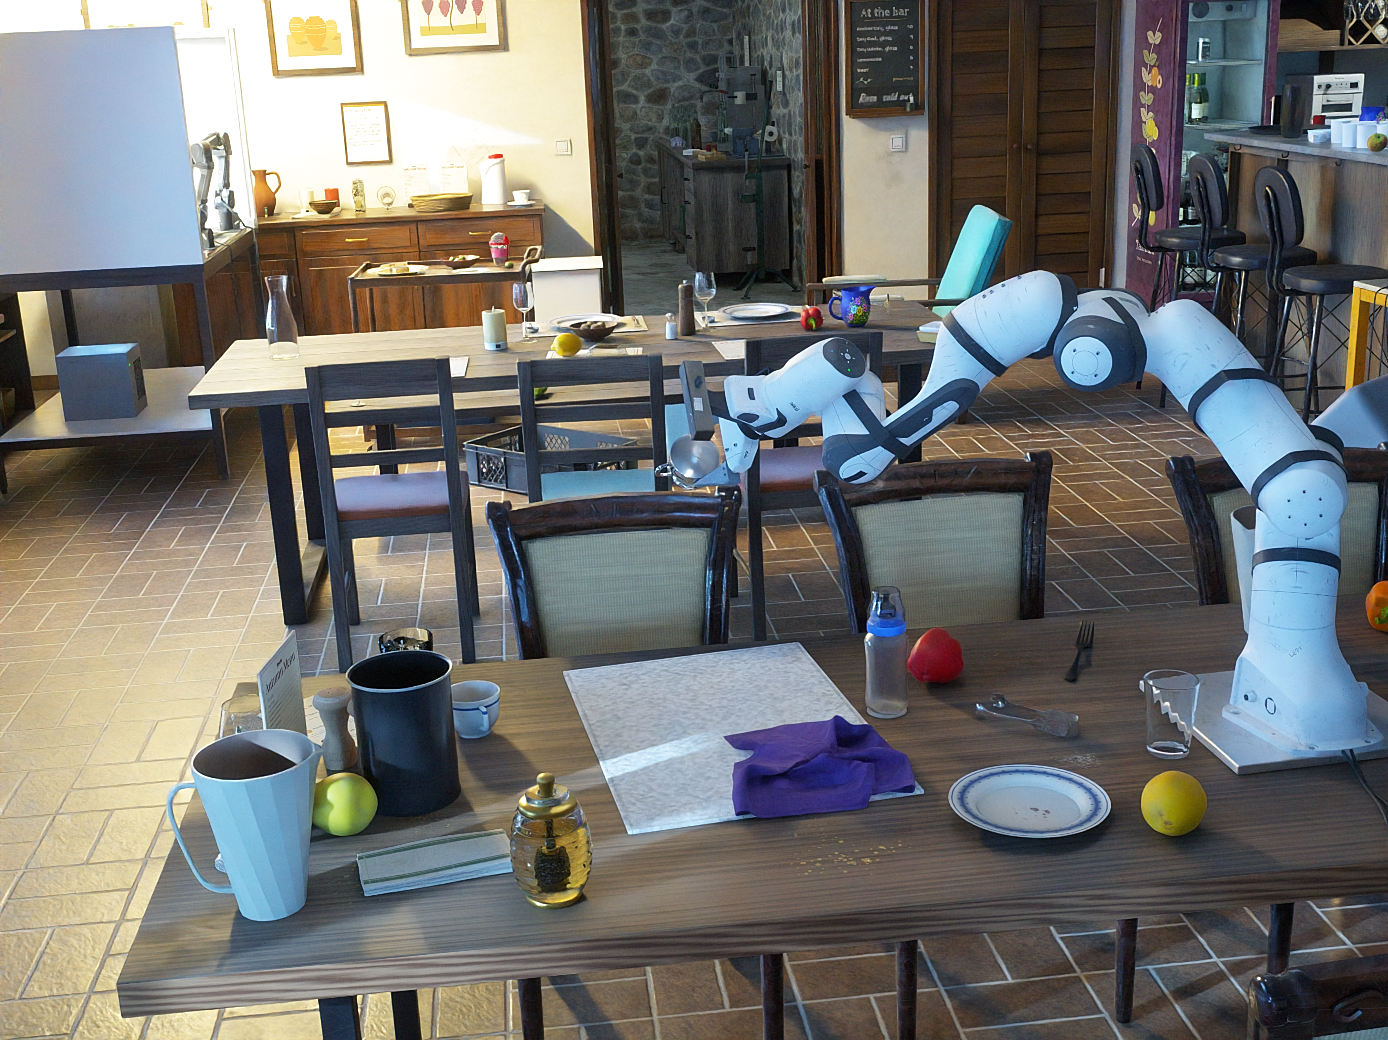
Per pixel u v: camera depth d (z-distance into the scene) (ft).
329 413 14.442
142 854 11.891
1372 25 28.105
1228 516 9.785
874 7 28.340
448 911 6.113
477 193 28.531
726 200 36.243
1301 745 7.014
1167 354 7.007
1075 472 20.757
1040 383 25.850
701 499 9.539
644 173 44.295
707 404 7.746
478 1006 9.848
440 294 27.371
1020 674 8.086
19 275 21.046
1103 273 30.219
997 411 24.137
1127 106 29.411
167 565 18.556
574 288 26.295
